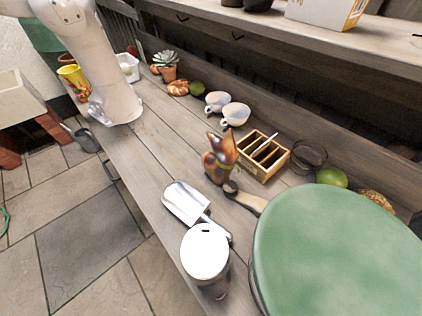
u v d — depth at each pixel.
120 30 1.549
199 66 0.738
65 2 0.341
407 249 0.199
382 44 0.245
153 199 0.445
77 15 0.362
